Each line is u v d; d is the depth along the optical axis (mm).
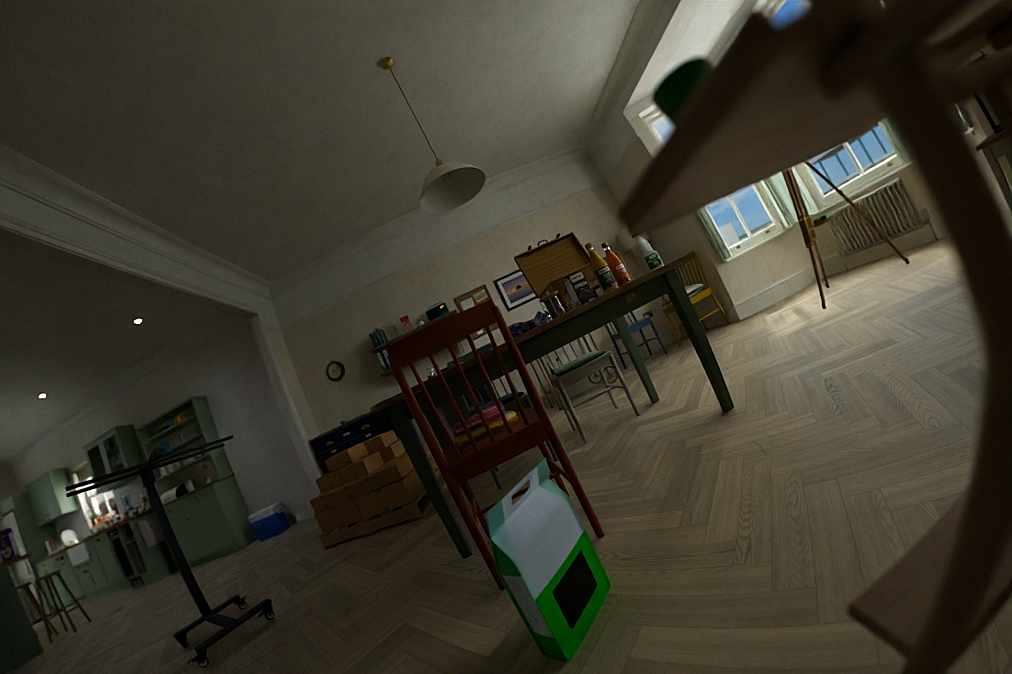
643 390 2671
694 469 1154
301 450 3518
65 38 811
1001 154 610
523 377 1126
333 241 3937
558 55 2617
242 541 3444
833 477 679
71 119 1133
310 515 3839
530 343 1465
